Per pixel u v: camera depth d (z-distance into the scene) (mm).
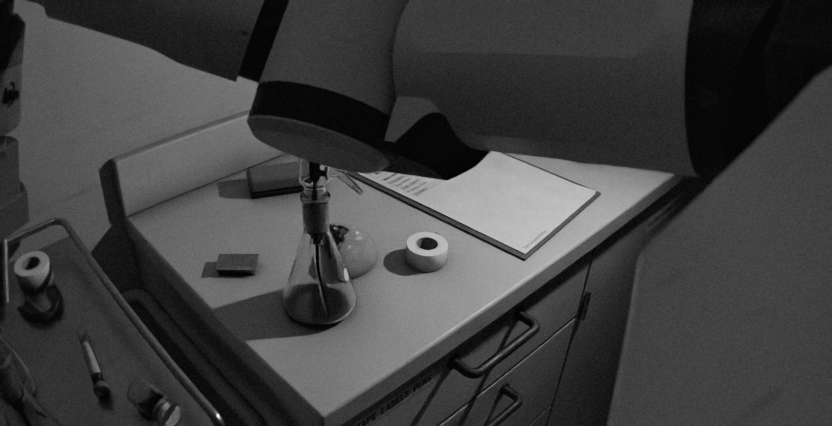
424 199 955
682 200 1227
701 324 98
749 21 220
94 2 313
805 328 77
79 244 723
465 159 343
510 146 318
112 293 659
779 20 191
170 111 882
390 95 326
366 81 315
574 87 264
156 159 875
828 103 114
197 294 758
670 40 237
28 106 710
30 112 716
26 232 733
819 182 98
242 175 991
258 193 936
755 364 80
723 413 78
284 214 910
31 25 665
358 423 699
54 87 729
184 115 902
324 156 347
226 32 331
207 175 954
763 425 70
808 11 184
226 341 736
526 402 1060
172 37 330
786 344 78
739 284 98
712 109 232
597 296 1086
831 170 97
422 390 774
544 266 849
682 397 88
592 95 261
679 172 271
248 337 705
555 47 267
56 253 765
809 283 83
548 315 959
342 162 351
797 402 68
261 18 335
